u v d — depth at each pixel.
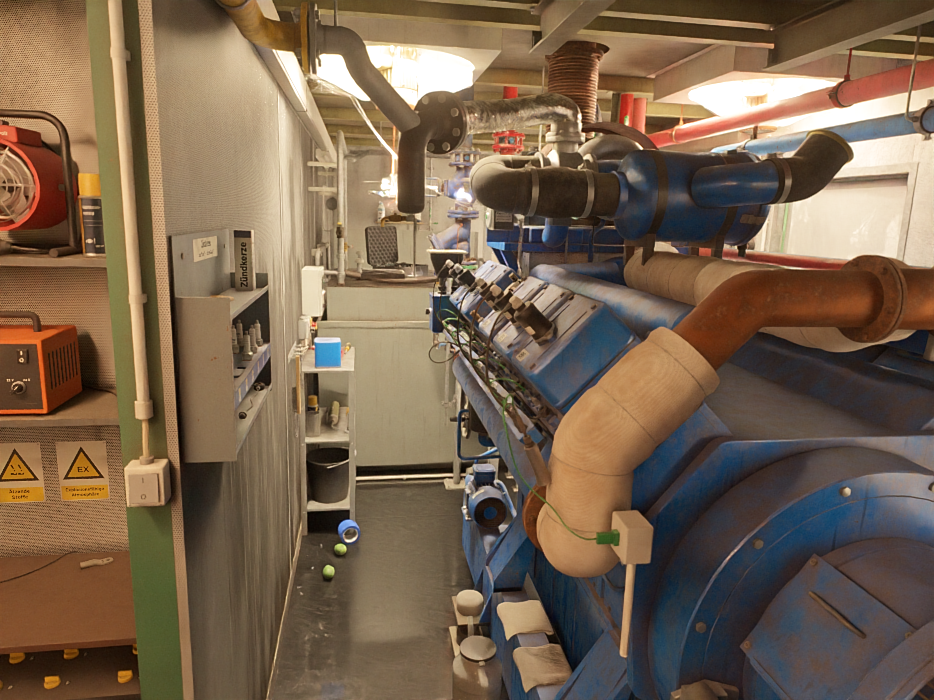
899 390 1.703
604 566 1.233
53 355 1.561
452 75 2.975
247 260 1.598
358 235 5.657
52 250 1.474
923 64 2.094
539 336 1.486
